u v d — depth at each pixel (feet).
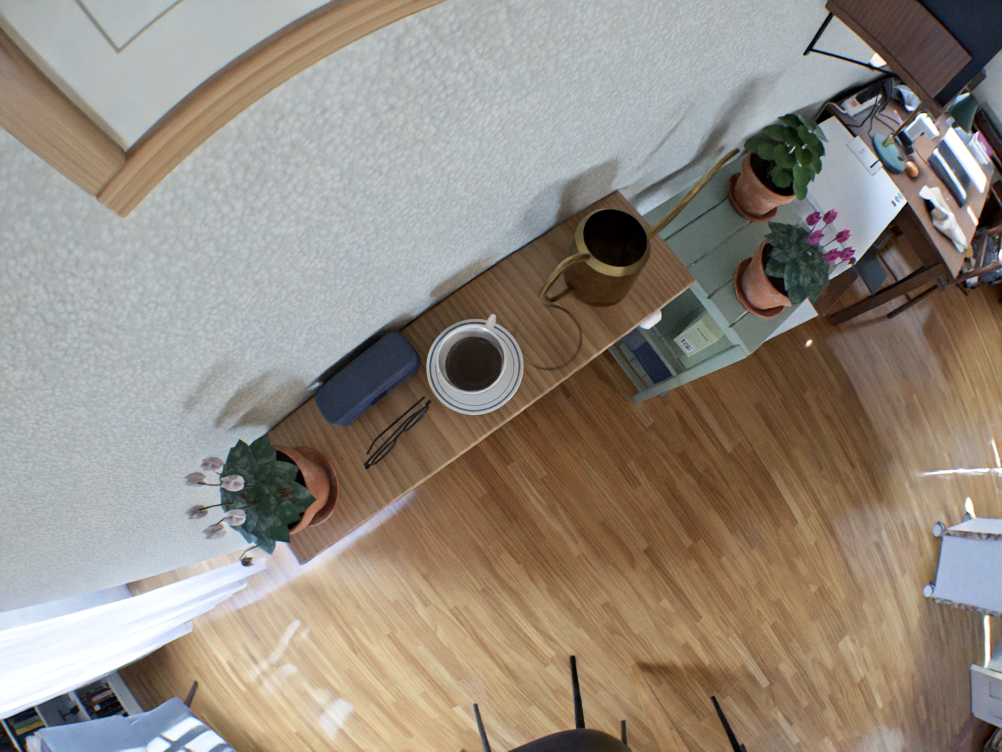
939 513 4.629
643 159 2.087
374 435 2.027
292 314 1.365
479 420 2.045
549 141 1.441
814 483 4.751
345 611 4.454
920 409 4.926
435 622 4.463
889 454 4.809
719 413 4.896
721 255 2.417
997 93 2.932
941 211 2.674
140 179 0.488
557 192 1.876
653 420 4.877
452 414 2.048
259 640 4.323
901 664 4.162
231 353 1.270
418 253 1.607
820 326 5.107
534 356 2.098
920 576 4.452
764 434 4.857
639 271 1.799
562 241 2.199
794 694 4.211
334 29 0.523
